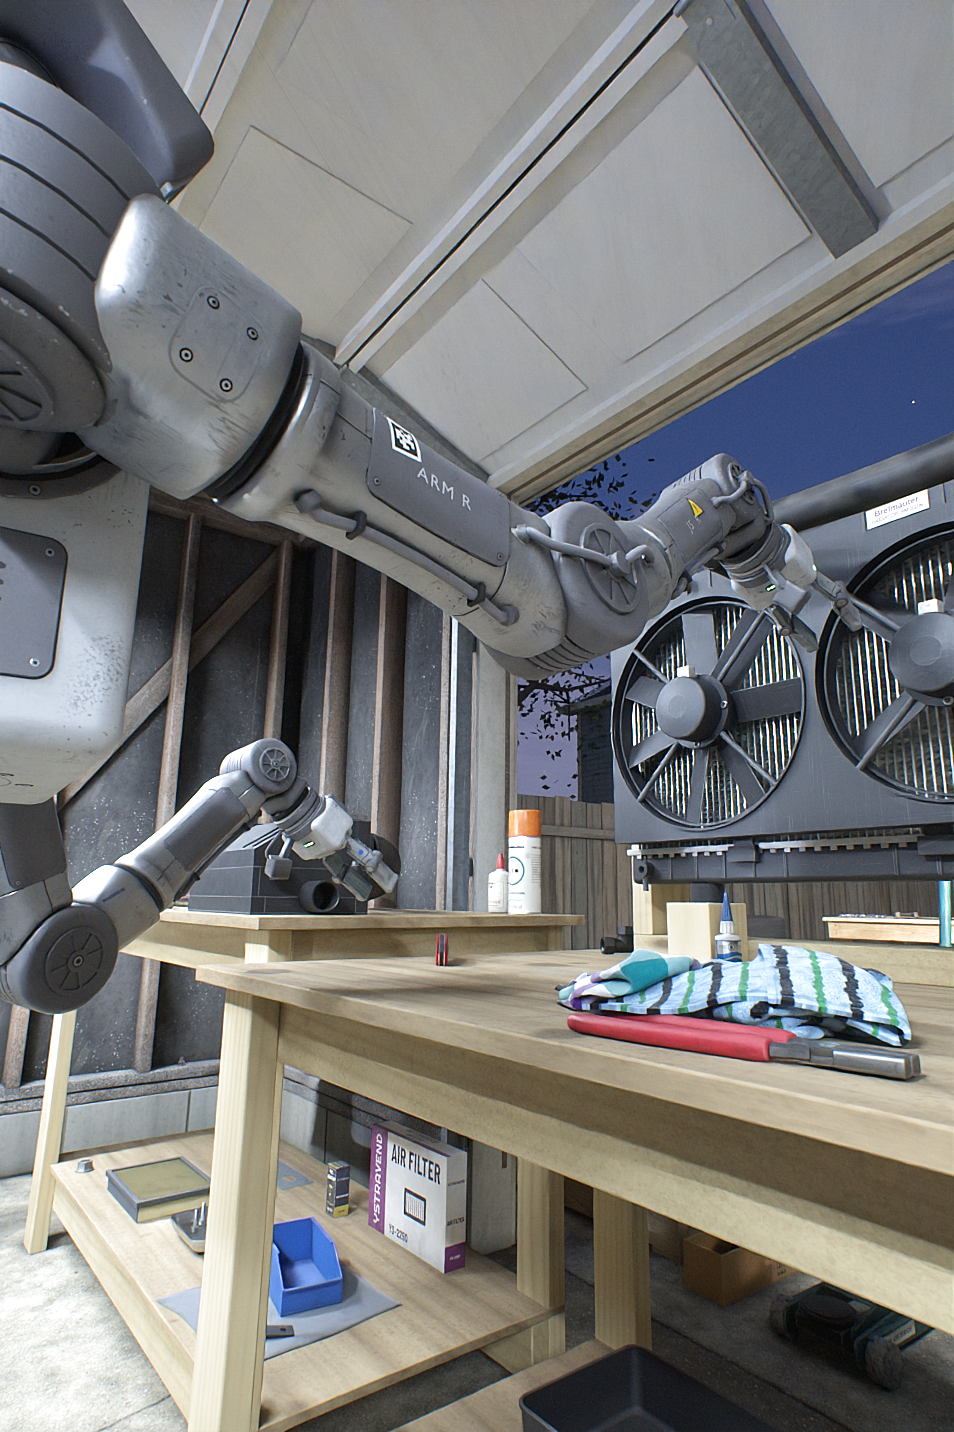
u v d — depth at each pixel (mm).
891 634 895
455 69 1433
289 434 362
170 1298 1430
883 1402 1507
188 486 375
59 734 379
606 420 2166
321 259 1854
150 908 823
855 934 4339
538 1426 994
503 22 1358
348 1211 1820
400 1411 1454
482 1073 680
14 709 369
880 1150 355
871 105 1360
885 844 892
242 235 1791
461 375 2116
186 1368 1308
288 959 1220
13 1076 2666
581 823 7758
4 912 703
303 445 366
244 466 367
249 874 1298
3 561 376
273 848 1318
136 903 811
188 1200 1826
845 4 1267
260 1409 1133
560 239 1717
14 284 282
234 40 1367
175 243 316
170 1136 2373
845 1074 432
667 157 1519
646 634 1170
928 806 826
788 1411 1472
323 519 389
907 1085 408
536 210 1686
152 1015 2948
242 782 944
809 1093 389
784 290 1640
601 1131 569
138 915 814
